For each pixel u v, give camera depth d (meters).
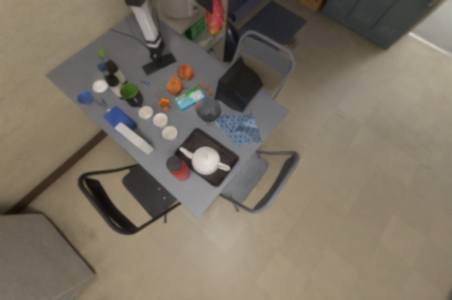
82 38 1.020
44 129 1.192
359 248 1.440
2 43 0.796
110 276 1.356
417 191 1.580
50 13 0.852
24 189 1.375
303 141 1.699
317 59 1.984
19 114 1.025
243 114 0.940
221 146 0.875
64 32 0.940
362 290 1.356
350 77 1.921
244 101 0.832
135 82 0.987
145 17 0.741
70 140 1.408
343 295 1.345
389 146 1.699
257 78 0.833
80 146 1.526
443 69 1.973
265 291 1.344
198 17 1.165
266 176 1.596
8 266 0.938
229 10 2.065
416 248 1.447
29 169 1.298
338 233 1.470
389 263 1.412
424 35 2.113
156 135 0.898
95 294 1.321
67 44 0.984
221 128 0.910
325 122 1.761
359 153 1.674
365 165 1.641
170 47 1.061
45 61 0.958
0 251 0.969
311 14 2.181
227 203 1.524
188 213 1.495
